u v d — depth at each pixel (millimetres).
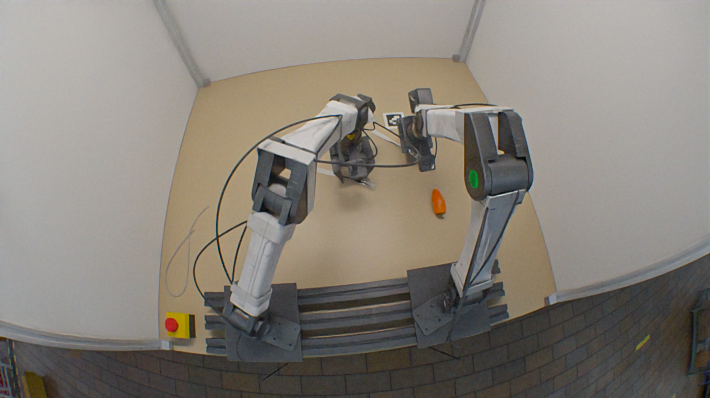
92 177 421
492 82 862
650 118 259
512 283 635
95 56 380
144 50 587
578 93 464
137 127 602
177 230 719
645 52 218
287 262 680
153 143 689
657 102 229
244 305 438
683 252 177
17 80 152
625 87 308
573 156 529
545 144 640
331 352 546
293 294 601
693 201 166
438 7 808
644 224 304
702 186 140
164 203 739
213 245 700
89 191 410
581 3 339
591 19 332
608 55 327
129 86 545
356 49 985
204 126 896
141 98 611
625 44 265
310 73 997
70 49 286
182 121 873
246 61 957
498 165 318
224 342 549
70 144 344
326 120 459
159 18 629
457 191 760
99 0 323
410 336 564
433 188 766
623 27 250
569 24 411
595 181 458
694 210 163
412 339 554
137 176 605
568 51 452
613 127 373
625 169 355
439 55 1032
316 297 604
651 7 146
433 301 577
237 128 882
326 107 495
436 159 809
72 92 328
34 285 206
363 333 589
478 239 328
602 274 430
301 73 999
